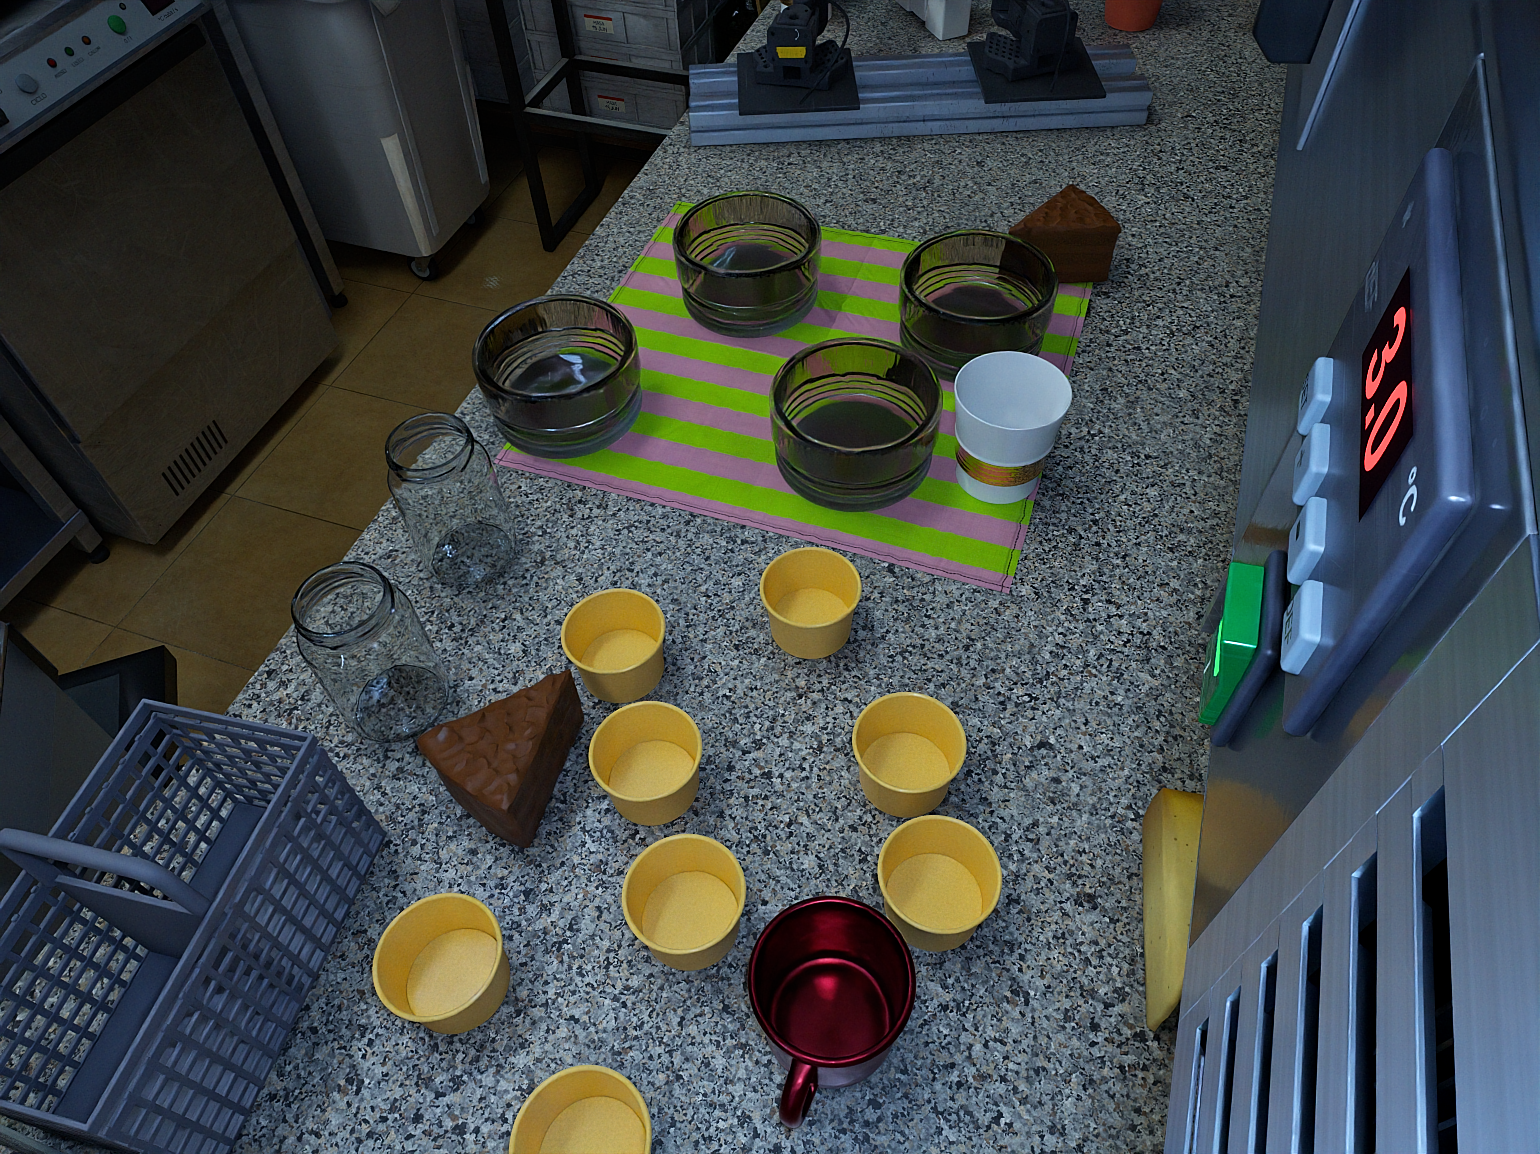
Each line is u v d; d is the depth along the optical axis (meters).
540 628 0.810
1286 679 0.195
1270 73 1.296
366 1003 0.641
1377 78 0.276
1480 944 0.110
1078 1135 0.586
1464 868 0.118
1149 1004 0.612
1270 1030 0.190
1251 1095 0.170
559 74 2.392
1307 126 0.363
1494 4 0.195
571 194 2.713
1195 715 0.747
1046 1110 0.594
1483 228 0.167
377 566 0.852
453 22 2.235
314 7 1.951
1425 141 0.213
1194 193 1.143
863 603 0.816
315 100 2.130
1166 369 0.971
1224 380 0.959
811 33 1.153
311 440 2.181
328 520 2.043
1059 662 0.778
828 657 0.786
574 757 0.740
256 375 2.084
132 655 1.314
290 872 0.604
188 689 1.811
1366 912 0.169
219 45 1.981
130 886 0.636
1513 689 0.118
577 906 0.674
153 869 0.511
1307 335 0.280
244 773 0.678
